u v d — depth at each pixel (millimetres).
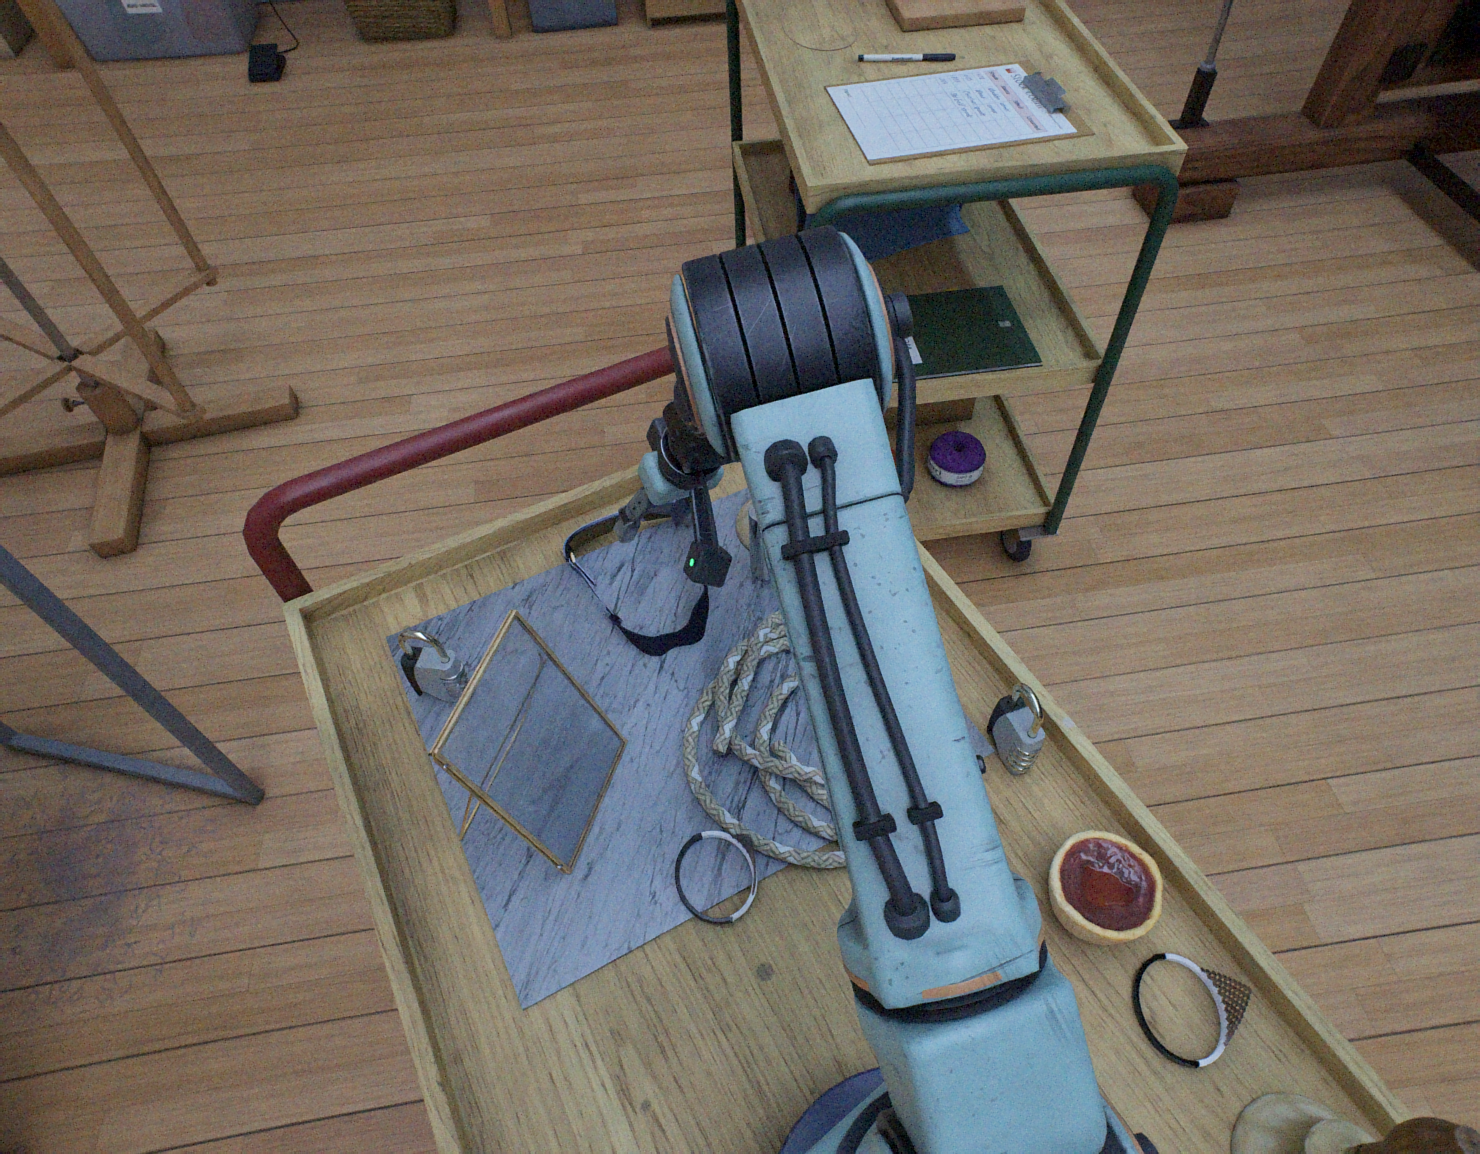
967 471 1795
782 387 285
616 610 799
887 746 274
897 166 1239
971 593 1865
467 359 2336
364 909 1500
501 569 832
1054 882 617
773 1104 571
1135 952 622
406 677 725
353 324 2432
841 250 284
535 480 2076
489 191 2817
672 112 3098
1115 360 1450
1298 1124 532
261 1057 1371
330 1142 1304
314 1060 1367
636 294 2488
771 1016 602
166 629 1845
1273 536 1941
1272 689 1718
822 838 672
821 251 285
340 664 773
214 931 1484
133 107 3170
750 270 285
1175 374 2256
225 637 1831
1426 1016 1379
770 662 765
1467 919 1463
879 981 267
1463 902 1478
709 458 613
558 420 2194
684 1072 583
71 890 1530
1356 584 1861
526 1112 571
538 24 3464
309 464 2120
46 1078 1364
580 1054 590
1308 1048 584
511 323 2422
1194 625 1808
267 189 2846
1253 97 3086
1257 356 2291
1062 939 628
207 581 1918
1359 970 1418
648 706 741
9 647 1826
